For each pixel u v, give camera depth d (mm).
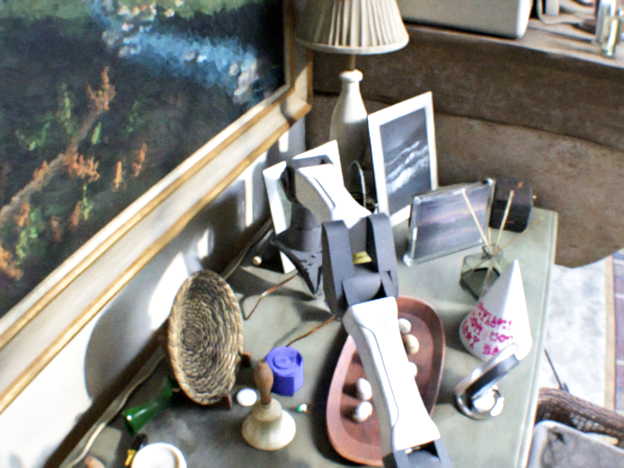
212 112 1072
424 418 663
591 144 1249
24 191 674
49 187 716
